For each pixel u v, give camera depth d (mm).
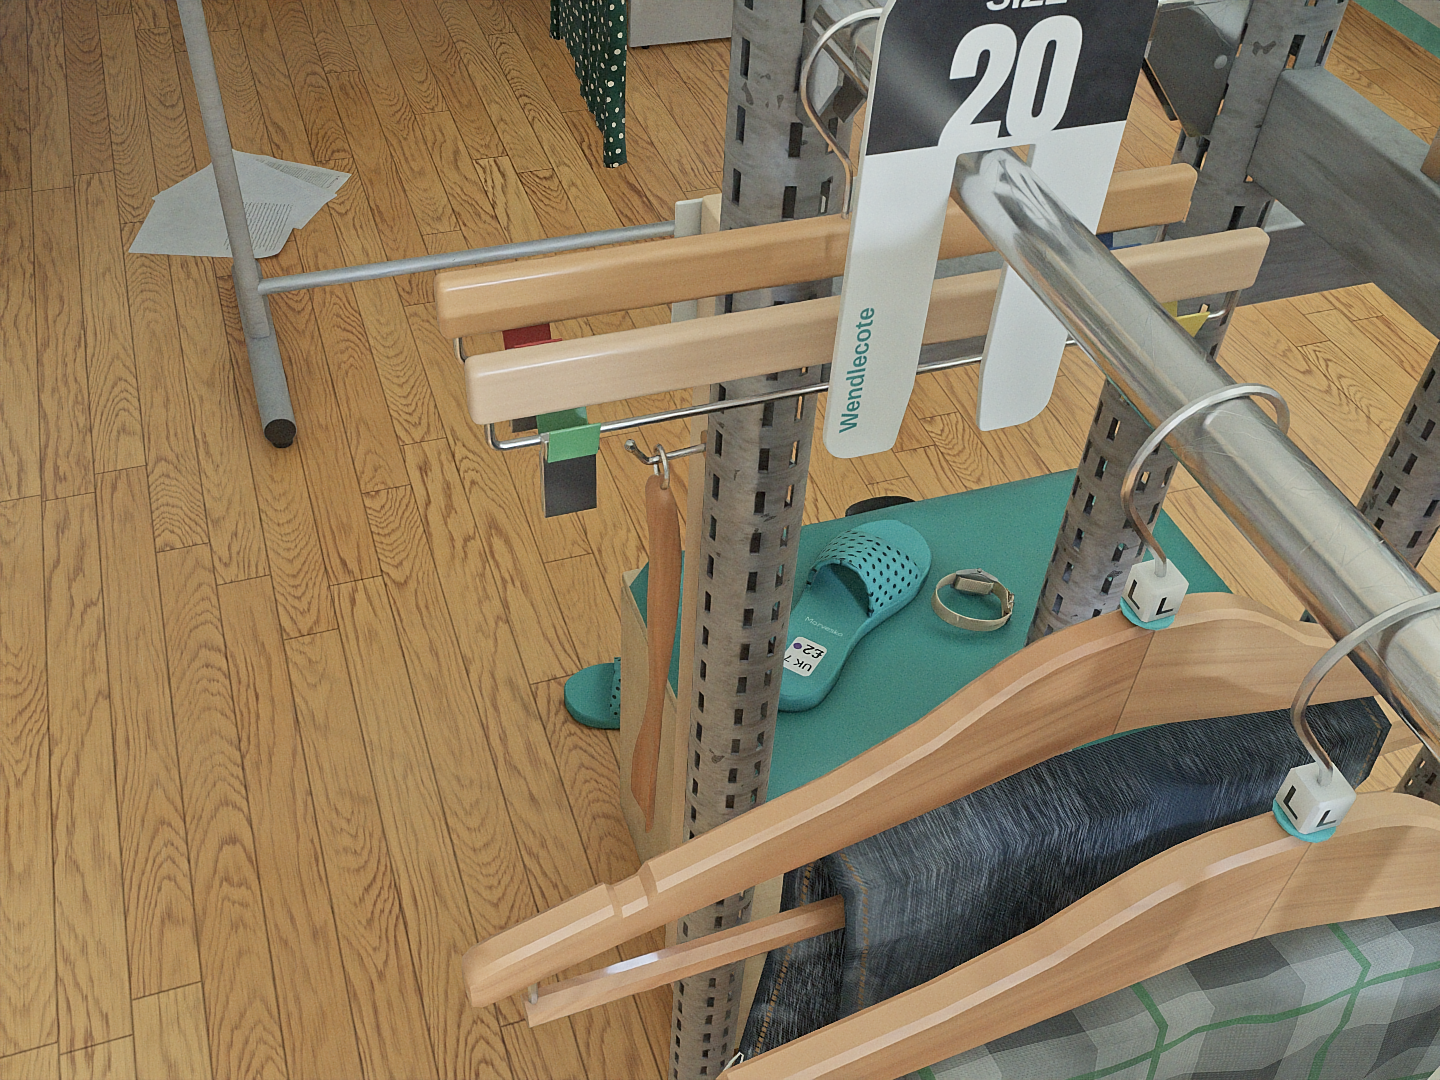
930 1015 386
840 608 1406
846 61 532
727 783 926
